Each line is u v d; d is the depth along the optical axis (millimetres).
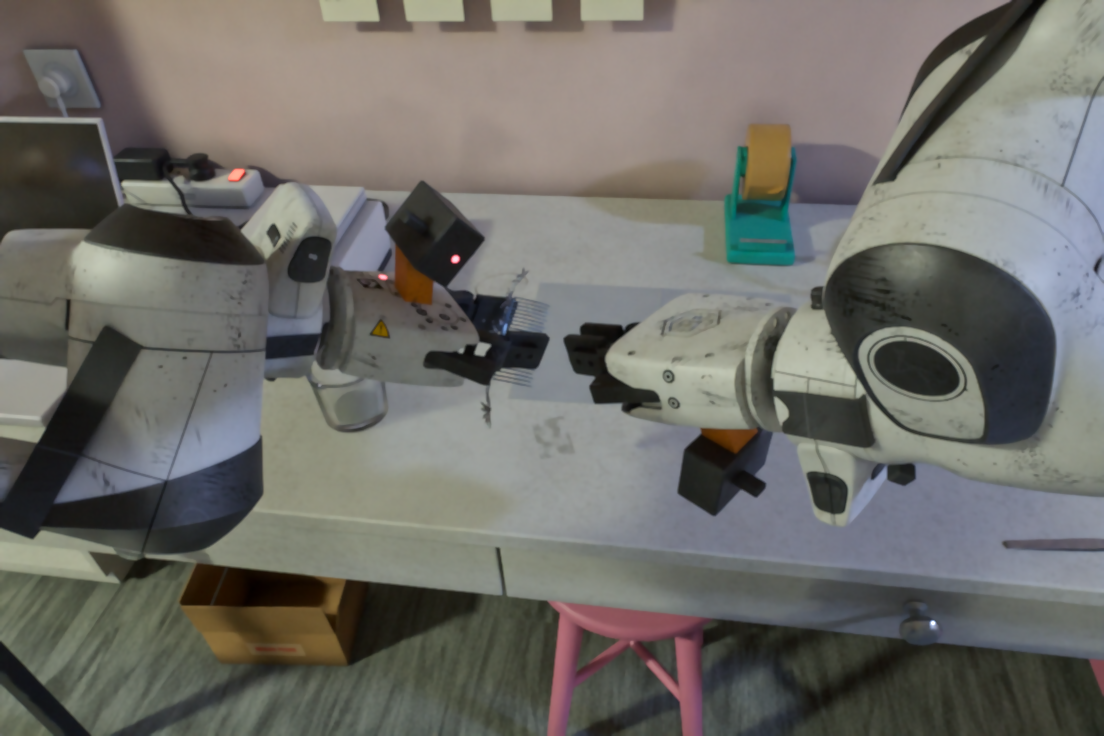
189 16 1048
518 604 1491
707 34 963
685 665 1066
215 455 400
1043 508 669
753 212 1024
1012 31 320
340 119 1113
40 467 375
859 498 445
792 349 415
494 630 1452
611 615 960
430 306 581
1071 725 1272
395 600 1511
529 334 619
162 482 385
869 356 318
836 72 969
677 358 464
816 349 405
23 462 385
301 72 1076
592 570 734
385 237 992
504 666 1398
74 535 391
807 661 1376
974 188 290
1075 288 282
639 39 979
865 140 1019
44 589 1571
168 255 376
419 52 1032
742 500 692
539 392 811
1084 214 289
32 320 415
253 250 419
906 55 944
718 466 502
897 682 1340
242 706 1366
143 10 1052
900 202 304
